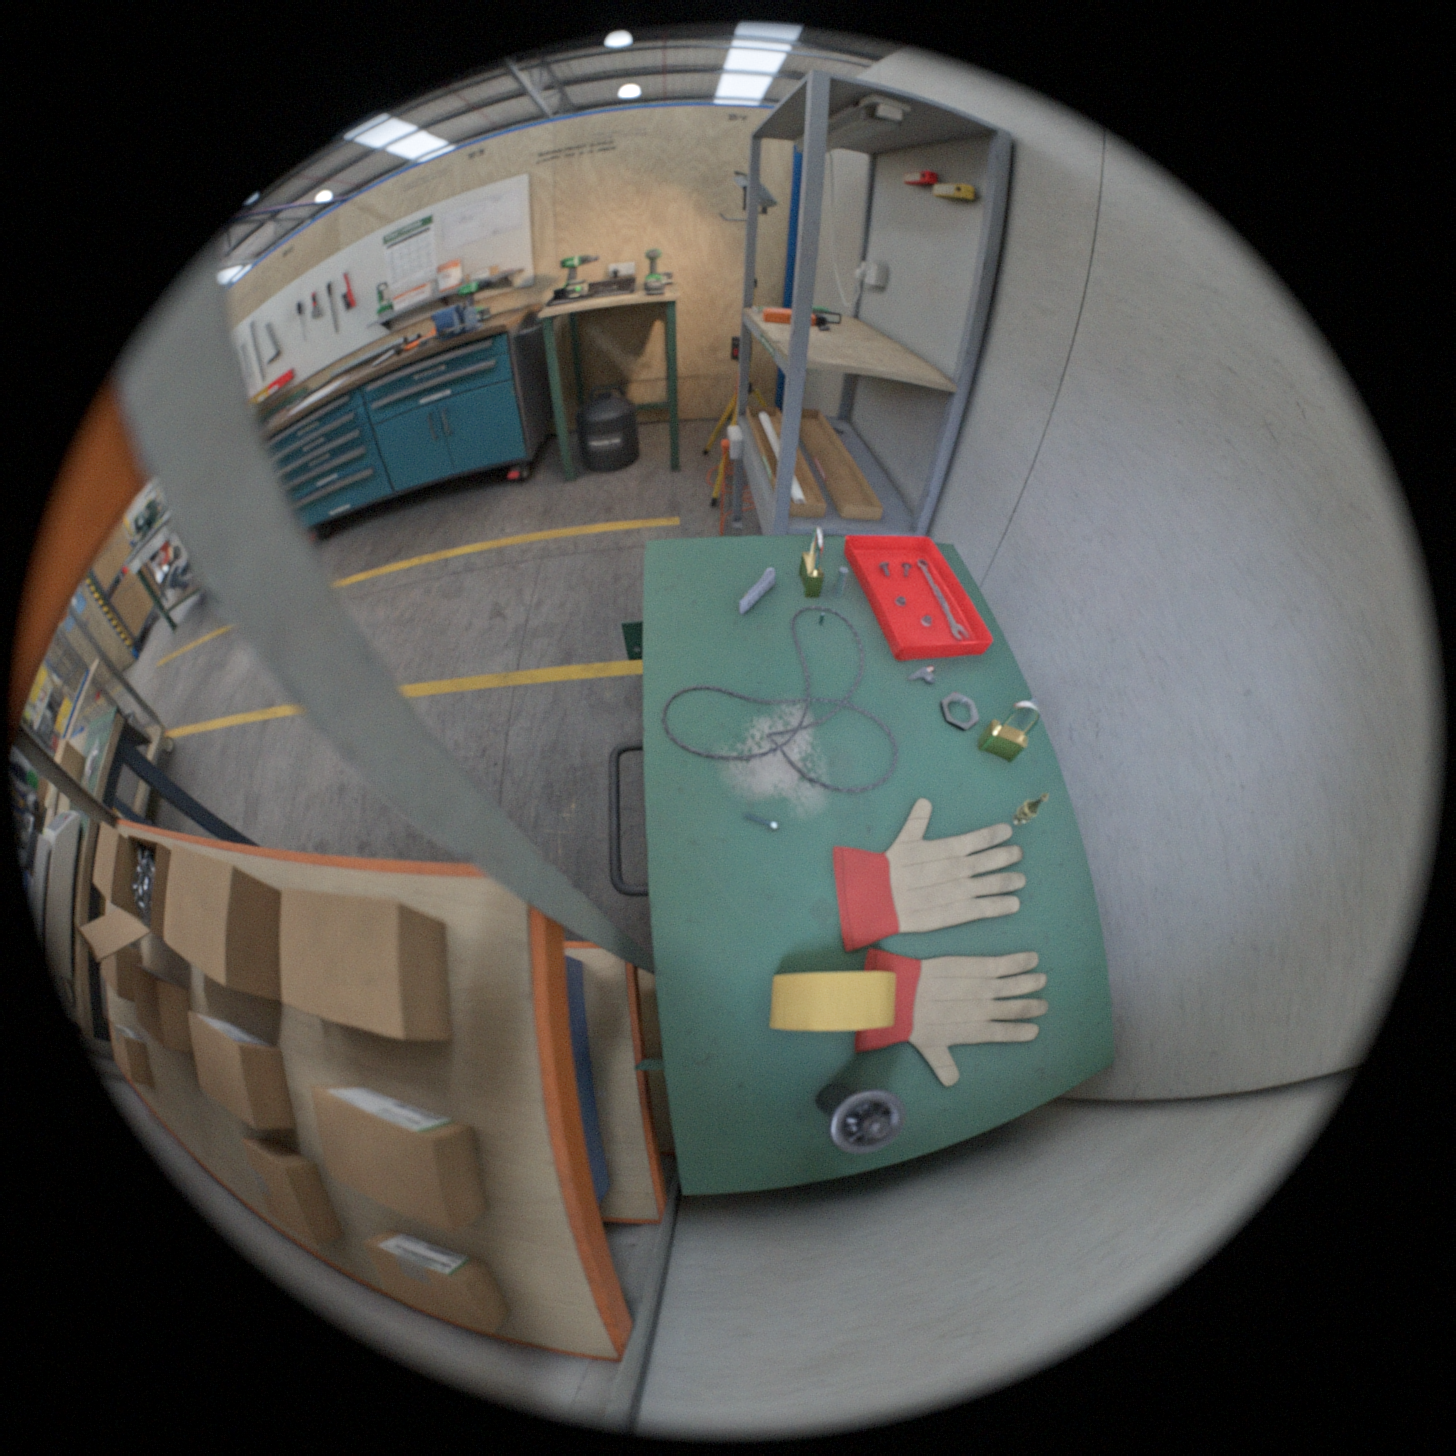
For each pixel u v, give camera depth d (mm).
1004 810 557
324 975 181
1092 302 300
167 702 1346
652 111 493
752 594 695
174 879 170
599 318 1693
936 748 600
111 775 239
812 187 348
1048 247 293
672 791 563
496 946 260
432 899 271
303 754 1251
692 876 514
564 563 1684
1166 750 446
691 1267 269
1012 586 788
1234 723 316
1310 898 156
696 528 1790
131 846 174
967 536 912
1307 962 129
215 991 183
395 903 211
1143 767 494
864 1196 434
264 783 1178
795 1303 176
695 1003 445
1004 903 482
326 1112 133
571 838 1178
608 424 1800
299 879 262
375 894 267
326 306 951
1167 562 396
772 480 1124
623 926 1074
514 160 624
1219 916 310
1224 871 317
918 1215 326
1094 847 600
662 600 713
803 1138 363
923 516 1029
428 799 151
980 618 676
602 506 1874
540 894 267
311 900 203
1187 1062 272
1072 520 575
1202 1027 273
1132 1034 412
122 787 742
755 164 535
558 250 1262
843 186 740
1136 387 324
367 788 1209
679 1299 193
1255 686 276
